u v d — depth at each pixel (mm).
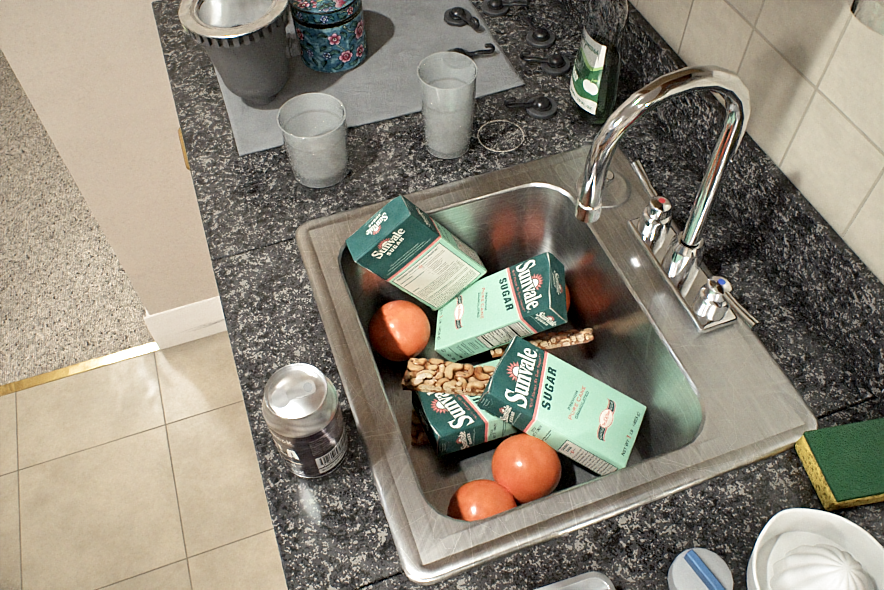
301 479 735
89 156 1429
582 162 988
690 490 724
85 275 2055
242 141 1018
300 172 986
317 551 694
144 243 1642
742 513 710
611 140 642
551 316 908
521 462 843
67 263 2081
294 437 654
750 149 860
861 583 608
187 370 1872
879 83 679
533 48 1137
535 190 973
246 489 1687
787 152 819
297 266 893
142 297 1766
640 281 871
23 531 1637
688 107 951
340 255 902
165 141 1462
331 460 710
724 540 695
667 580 675
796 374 798
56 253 2103
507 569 682
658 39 982
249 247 911
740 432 757
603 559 686
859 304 764
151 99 1383
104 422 1790
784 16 767
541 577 678
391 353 965
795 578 635
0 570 1588
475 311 969
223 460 1729
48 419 1797
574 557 688
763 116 840
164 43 1155
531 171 979
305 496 725
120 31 1267
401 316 958
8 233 2149
